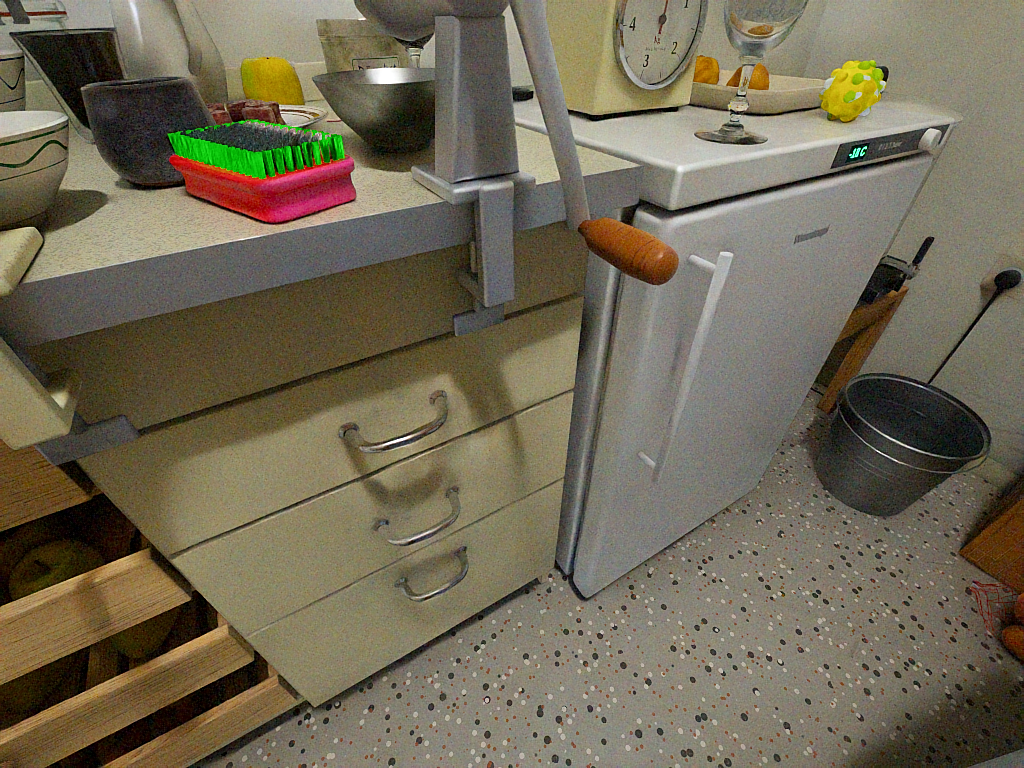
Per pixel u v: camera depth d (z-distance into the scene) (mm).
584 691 815
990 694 799
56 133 260
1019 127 929
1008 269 1011
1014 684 810
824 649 865
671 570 994
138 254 245
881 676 827
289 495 448
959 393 1177
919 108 821
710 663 849
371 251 303
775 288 588
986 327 1086
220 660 545
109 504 546
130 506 367
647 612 924
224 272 264
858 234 629
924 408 1103
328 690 708
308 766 730
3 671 397
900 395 1130
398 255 315
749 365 680
